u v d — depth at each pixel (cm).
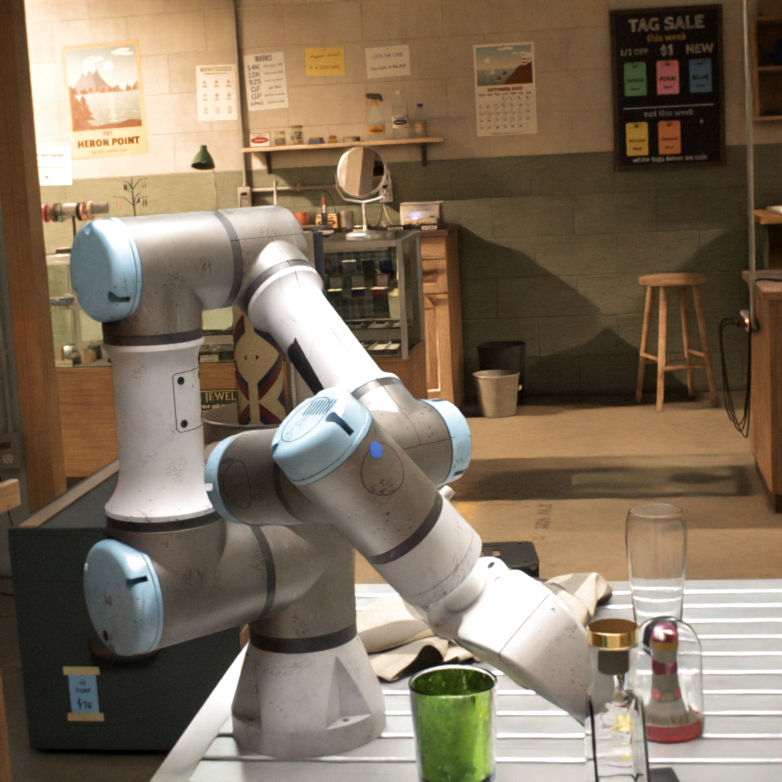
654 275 701.3
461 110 727.7
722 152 711.5
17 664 382.0
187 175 752.5
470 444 103.0
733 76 706.8
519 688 127.7
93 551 109.2
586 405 712.5
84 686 316.1
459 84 725.8
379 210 741.5
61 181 762.3
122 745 317.3
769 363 485.2
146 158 754.1
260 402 403.8
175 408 106.7
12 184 443.6
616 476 559.5
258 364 402.1
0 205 445.6
